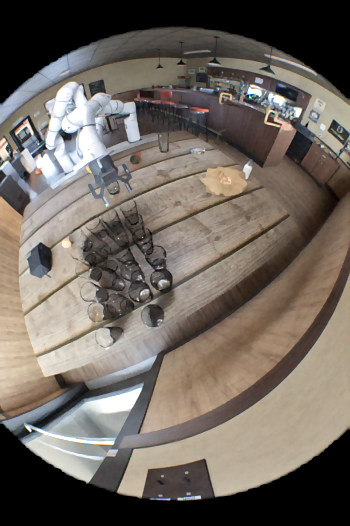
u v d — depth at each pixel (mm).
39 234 598
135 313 484
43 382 658
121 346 443
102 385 986
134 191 667
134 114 593
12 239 1071
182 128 2529
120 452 102
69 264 540
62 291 500
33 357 754
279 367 230
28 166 2087
